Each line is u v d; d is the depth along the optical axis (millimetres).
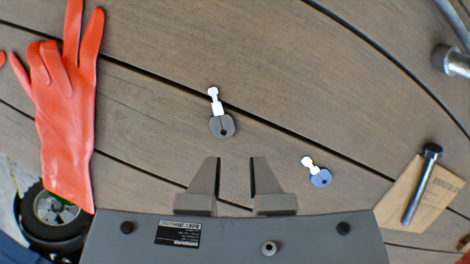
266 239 79
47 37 164
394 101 180
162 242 78
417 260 342
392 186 229
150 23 159
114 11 153
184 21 158
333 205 247
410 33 147
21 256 692
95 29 156
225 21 158
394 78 169
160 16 156
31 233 865
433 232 290
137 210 265
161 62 175
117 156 224
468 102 170
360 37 171
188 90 191
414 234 287
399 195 234
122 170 233
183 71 178
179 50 170
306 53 166
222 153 215
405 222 244
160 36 164
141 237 79
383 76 169
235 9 153
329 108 188
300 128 199
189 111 195
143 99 191
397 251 311
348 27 163
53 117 199
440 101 176
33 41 162
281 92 183
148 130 206
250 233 82
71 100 188
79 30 157
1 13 141
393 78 169
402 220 249
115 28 160
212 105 189
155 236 80
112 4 150
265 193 106
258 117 207
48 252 896
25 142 224
